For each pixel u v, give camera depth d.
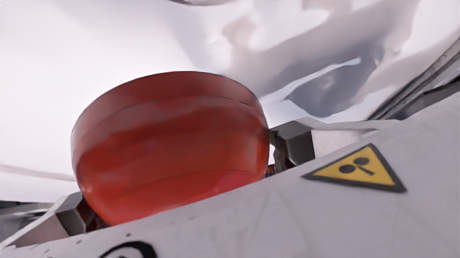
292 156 0.067
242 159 0.055
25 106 0.142
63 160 0.286
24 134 0.182
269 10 0.125
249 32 0.142
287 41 0.160
